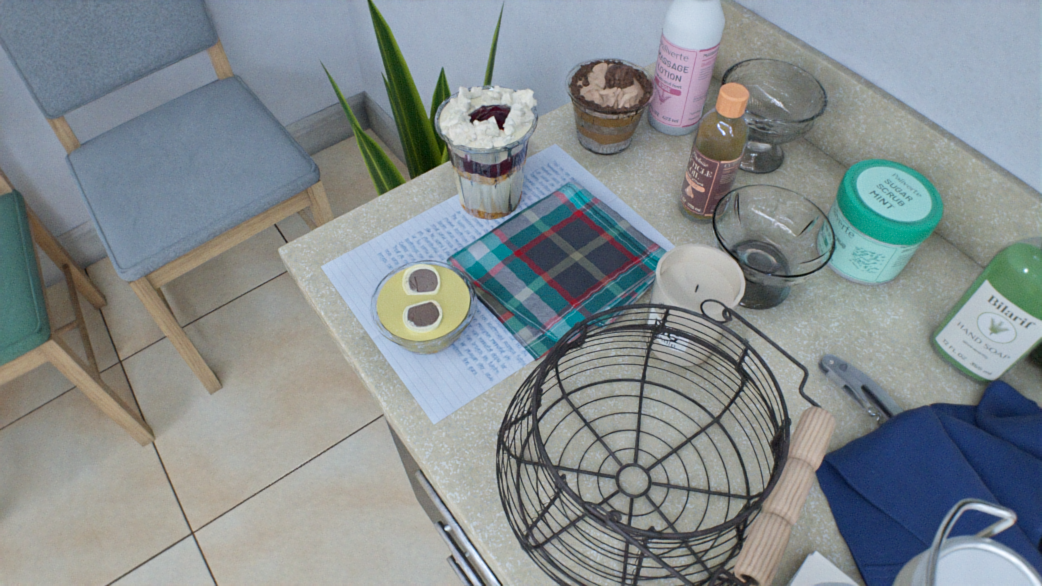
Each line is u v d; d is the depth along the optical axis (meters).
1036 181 0.568
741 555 0.376
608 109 0.675
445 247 0.665
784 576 0.473
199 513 1.405
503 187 0.646
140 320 1.712
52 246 1.504
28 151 1.521
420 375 0.579
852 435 0.538
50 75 1.278
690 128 0.754
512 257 0.645
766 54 0.740
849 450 0.508
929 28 0.584
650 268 0.635
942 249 0.656
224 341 1.670
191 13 1.396
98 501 1.417
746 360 0.583
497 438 0.502
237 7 1.626
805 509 0.503
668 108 0.732
